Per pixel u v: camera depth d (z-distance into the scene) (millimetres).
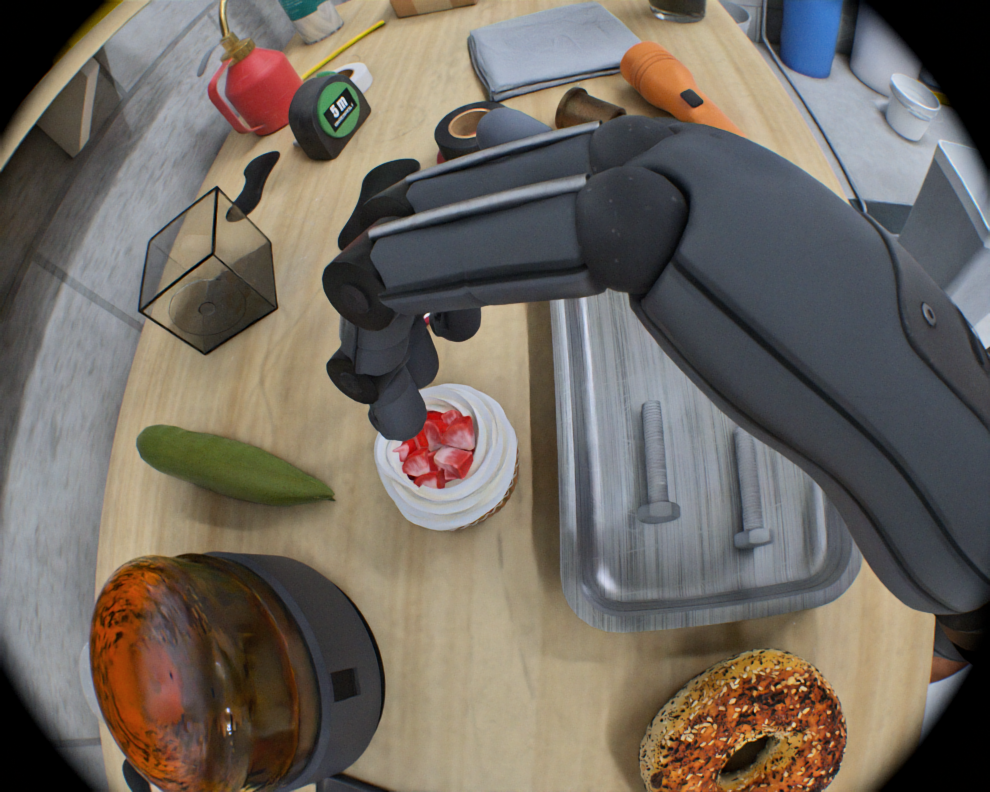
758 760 148
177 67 373
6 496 227
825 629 174
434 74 397
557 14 371
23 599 223
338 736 171
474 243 55
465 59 396
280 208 379
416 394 95
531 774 188
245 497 257
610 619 186
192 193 438
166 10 326
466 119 306
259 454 262
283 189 389
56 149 253
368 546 252
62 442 290
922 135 1101
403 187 77
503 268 54
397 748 208
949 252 705
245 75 369
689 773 139
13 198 221
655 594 203
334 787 202
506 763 193
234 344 334
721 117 253
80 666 260
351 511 262
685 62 324
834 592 160
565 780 183
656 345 245
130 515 312
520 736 197
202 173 449
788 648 177
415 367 105
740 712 144
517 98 350
